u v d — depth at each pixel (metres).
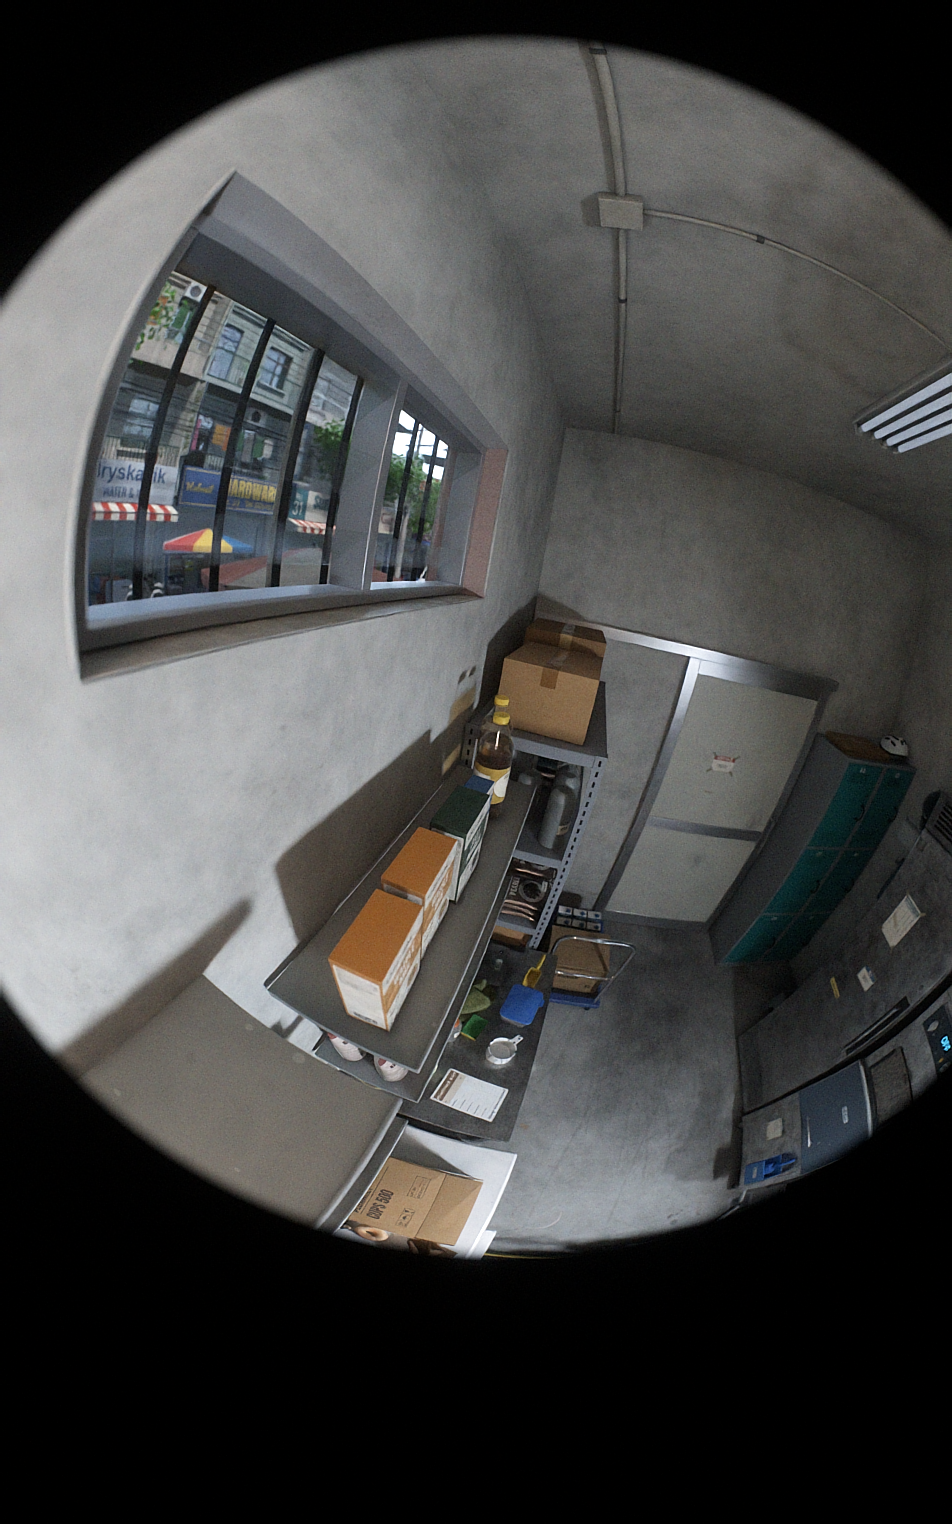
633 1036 1.282
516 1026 0.881
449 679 0.958
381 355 0.465
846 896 1.425
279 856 0.400
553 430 1.543
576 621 1.968
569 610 2.032
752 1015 1.241
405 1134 0.372
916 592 1.397
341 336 0.389
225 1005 0.195
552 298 0.776
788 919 1.556
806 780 1.703
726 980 1.602
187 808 0.256
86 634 0.183
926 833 0.684
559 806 1.192
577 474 1.891
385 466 0.586
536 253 0.584
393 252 0.296
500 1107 0.531
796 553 1.643
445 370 0.551
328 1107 0.126
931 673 1.265
